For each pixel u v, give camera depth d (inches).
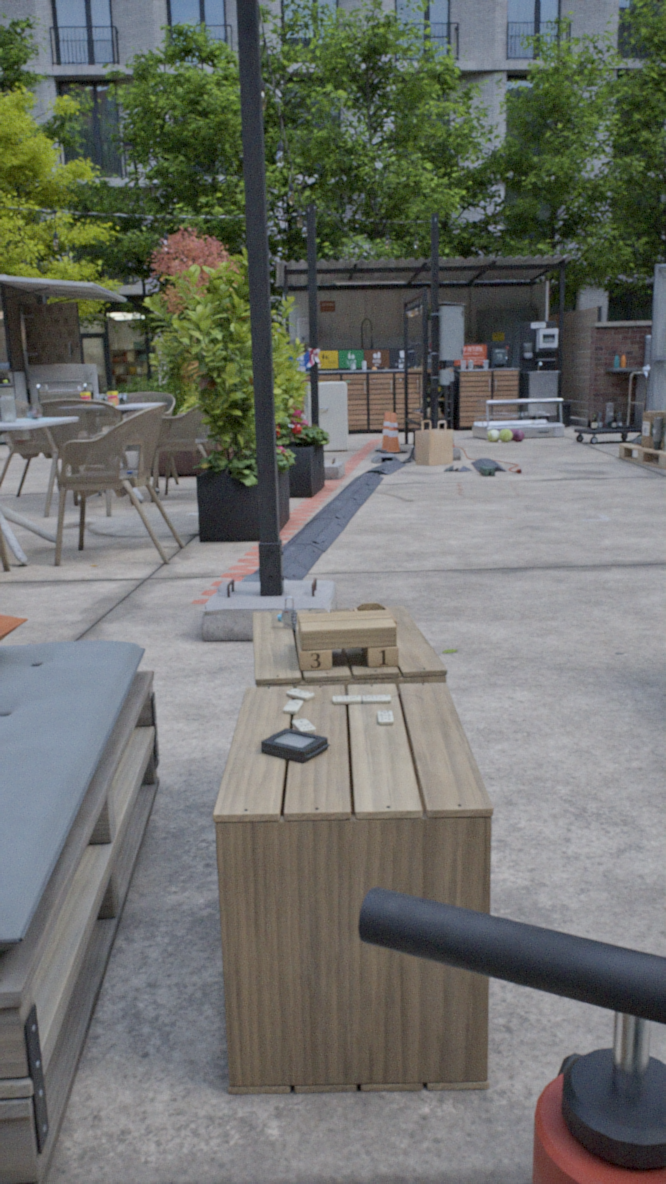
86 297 608.86
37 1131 44.71
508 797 86.27
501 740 99.43
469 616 149.02
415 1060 51.09
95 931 65.60
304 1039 50.81
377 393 565.01
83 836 56.93
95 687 71.88
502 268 577.09
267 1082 51.42
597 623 143.13
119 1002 59.45
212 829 81.67
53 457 269.03
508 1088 51.56
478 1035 50.74
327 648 70.04
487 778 90.36
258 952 49.65
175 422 282.86
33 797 52.99
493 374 568.76
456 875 48.64
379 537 220.73
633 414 568.88
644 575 174.46
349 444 496.05
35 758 57.97
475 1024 50.59
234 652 133.08
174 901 70.67
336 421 449.52
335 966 49.83
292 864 48.52
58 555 196.22
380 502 278.36
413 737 57.21
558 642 133.88
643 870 73.31
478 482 320.13
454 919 17.93
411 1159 47.10
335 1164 46.92
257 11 127.25
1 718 66.65
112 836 66.02
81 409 259.44
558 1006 58.04
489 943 17.44
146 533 234.60
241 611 137.20
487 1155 47.22
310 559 193.21
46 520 260.07
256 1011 50.44
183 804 86.54
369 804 48.56
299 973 49.92
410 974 49.92
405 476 343.34
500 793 87.12
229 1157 47.50
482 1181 45.73
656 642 132.68
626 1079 16.89
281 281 638.52
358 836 48.16
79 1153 47.98
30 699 70.31
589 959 16.71
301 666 70.19
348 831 48.10
